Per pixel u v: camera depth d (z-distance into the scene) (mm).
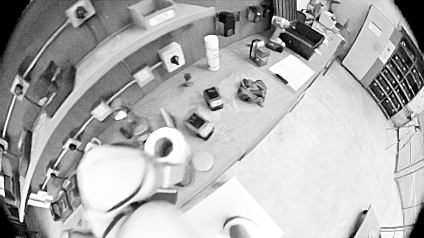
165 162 252
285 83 668
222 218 557
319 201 1123
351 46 1541
